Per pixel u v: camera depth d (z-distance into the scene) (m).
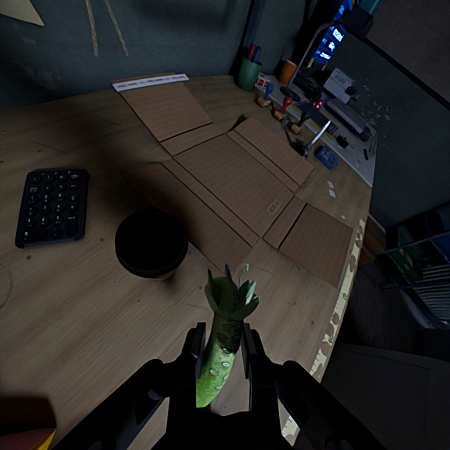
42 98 0.277
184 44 0.400
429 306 1.607
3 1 0.199
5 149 0.212
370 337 1.361
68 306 0.170
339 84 0.950
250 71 0.505
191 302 0.217
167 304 0.207
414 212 1.339
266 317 0.241
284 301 0.261
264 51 0.637
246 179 0.346
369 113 1.159
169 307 0.206
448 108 0.869
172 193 0.254
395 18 0.813
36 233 0.179
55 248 0.188
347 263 0.348
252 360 0.089
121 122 0.309
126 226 0.128
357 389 0.498
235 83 0.570
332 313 0.281
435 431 0.319
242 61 0.497
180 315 0.207
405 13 0.792
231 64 0.579
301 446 0.430
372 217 1.521
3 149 0.212
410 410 0.363
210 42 0.446
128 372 0.164
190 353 0.095
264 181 0.362
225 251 0.238
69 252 0.192
